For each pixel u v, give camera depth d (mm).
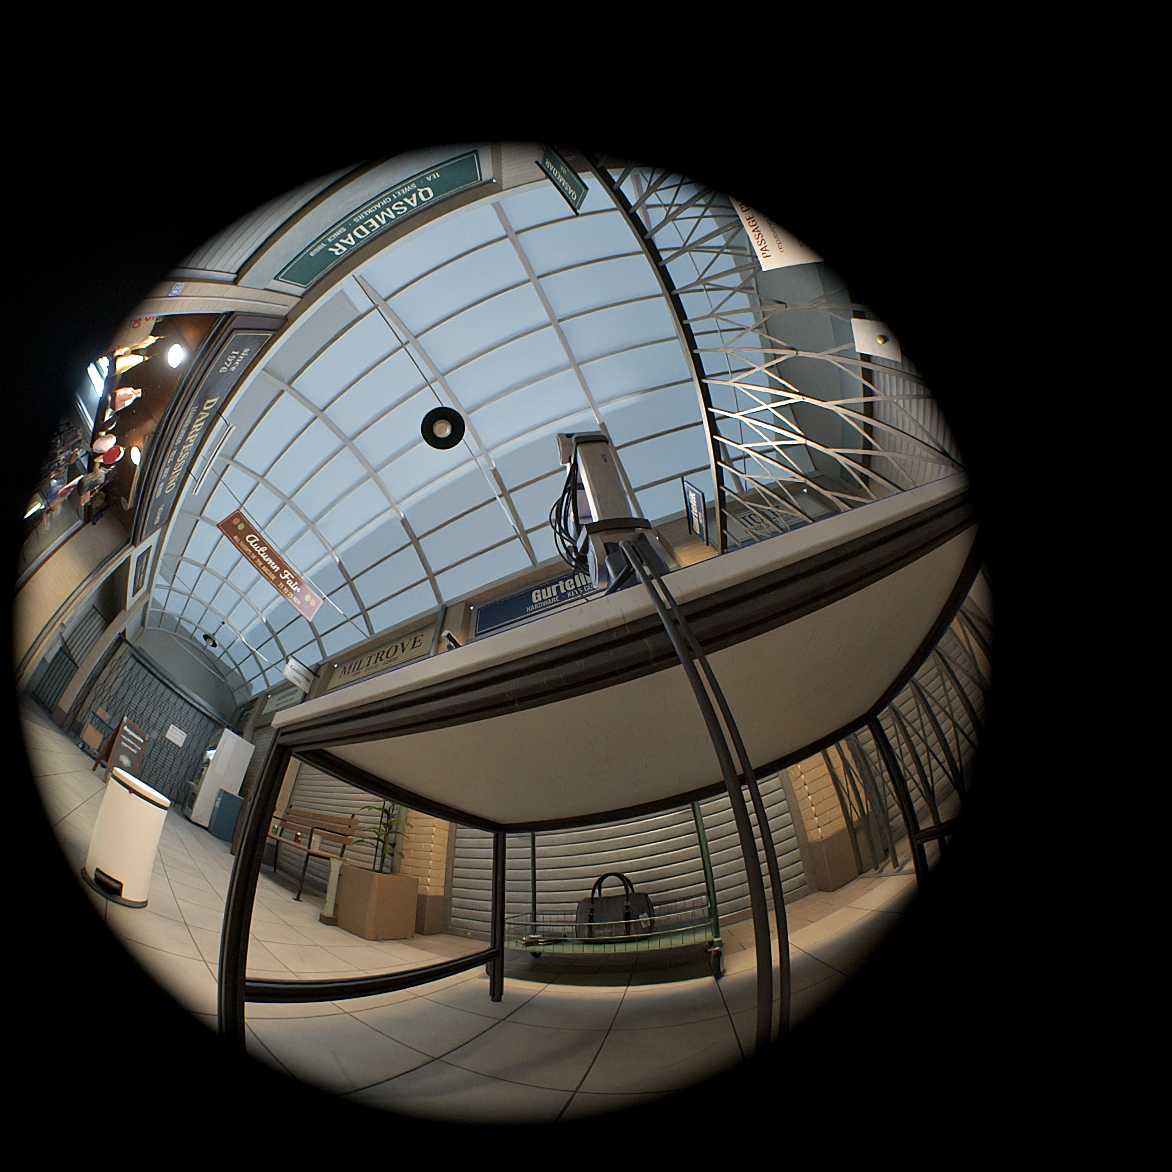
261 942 493
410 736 415
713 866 1063
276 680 5483
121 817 302
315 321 1423
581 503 577
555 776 538
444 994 522
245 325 904
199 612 4733
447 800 710
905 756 609
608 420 2650
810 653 276
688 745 457
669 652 218
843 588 159
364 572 4028
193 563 3494
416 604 3985
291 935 681
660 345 1987
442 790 633
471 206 701
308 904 1308
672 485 2780
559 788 604
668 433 2566
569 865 1458
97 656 2020
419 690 316
